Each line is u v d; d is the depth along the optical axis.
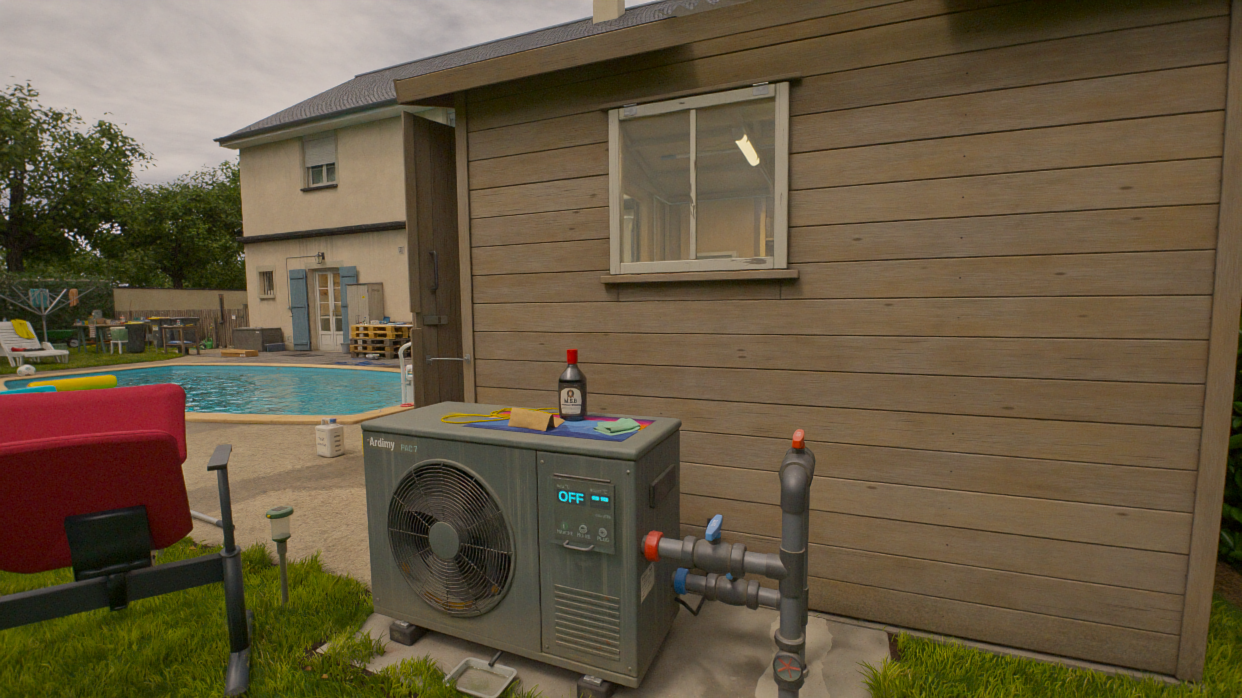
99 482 1.373
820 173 1.710
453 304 2.462
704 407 1.925
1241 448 2.189
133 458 1.388
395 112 11.837
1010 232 1.526
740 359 1.859
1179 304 1.391
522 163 2.128
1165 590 1.453
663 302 1.950
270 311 14.317
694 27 1.690
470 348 2.290
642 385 2.009
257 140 13.581
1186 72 1.344
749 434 1.870
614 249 1.979
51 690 1.468
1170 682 1.451
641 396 2.020
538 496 1.457
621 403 2.051
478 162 2.208
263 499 3.009
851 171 1.674
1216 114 1.329
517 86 2.107
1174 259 1.388
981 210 1.549
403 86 2.152
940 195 1.586
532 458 1.453
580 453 1.388
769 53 1.737
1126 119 1.403
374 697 1.444
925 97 1.578
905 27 1.582
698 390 1.927
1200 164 1.350
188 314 15.812
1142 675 1.451
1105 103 1.415
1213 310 1.357
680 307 1.927
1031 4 1.459
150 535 1.492
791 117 1.729
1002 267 1.541
